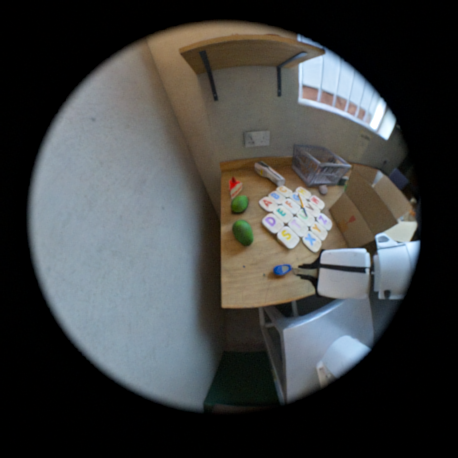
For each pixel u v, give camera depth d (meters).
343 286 0.084
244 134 0.426
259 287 0.263
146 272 0.187
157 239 0.250
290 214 0.359
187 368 0.125
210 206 0.873
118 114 0.092
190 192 0.507
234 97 0.282
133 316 0.106
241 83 0.221
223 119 0.378
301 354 0.088
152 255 0.220
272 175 0.465
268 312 0.346
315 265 0.170
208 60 0.099
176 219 0.361
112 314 0.070
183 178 0.439
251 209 0.433
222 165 0.603
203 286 0.489
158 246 0.249
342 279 0.091
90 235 0.081
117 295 0.098
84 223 0.072
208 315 0.451
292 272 0.262
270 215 0.376
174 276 0.288
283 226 0.358
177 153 0.384
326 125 0.292
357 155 0.347
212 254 0.753
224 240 0.378
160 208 0.279
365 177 0.173
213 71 0.172
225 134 0.449
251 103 0.301
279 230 0.335
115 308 0.081
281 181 0.441
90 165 0.074
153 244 0.232
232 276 0.300
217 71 0.173
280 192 0.442
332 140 0.353
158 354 0.094
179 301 0.270
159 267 0.234
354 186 0.177
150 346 0.094
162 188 0.292
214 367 0.258
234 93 0.265
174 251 0.319
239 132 0.438
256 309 0.790
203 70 0.156
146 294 0.163
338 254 0.120
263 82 0.204
